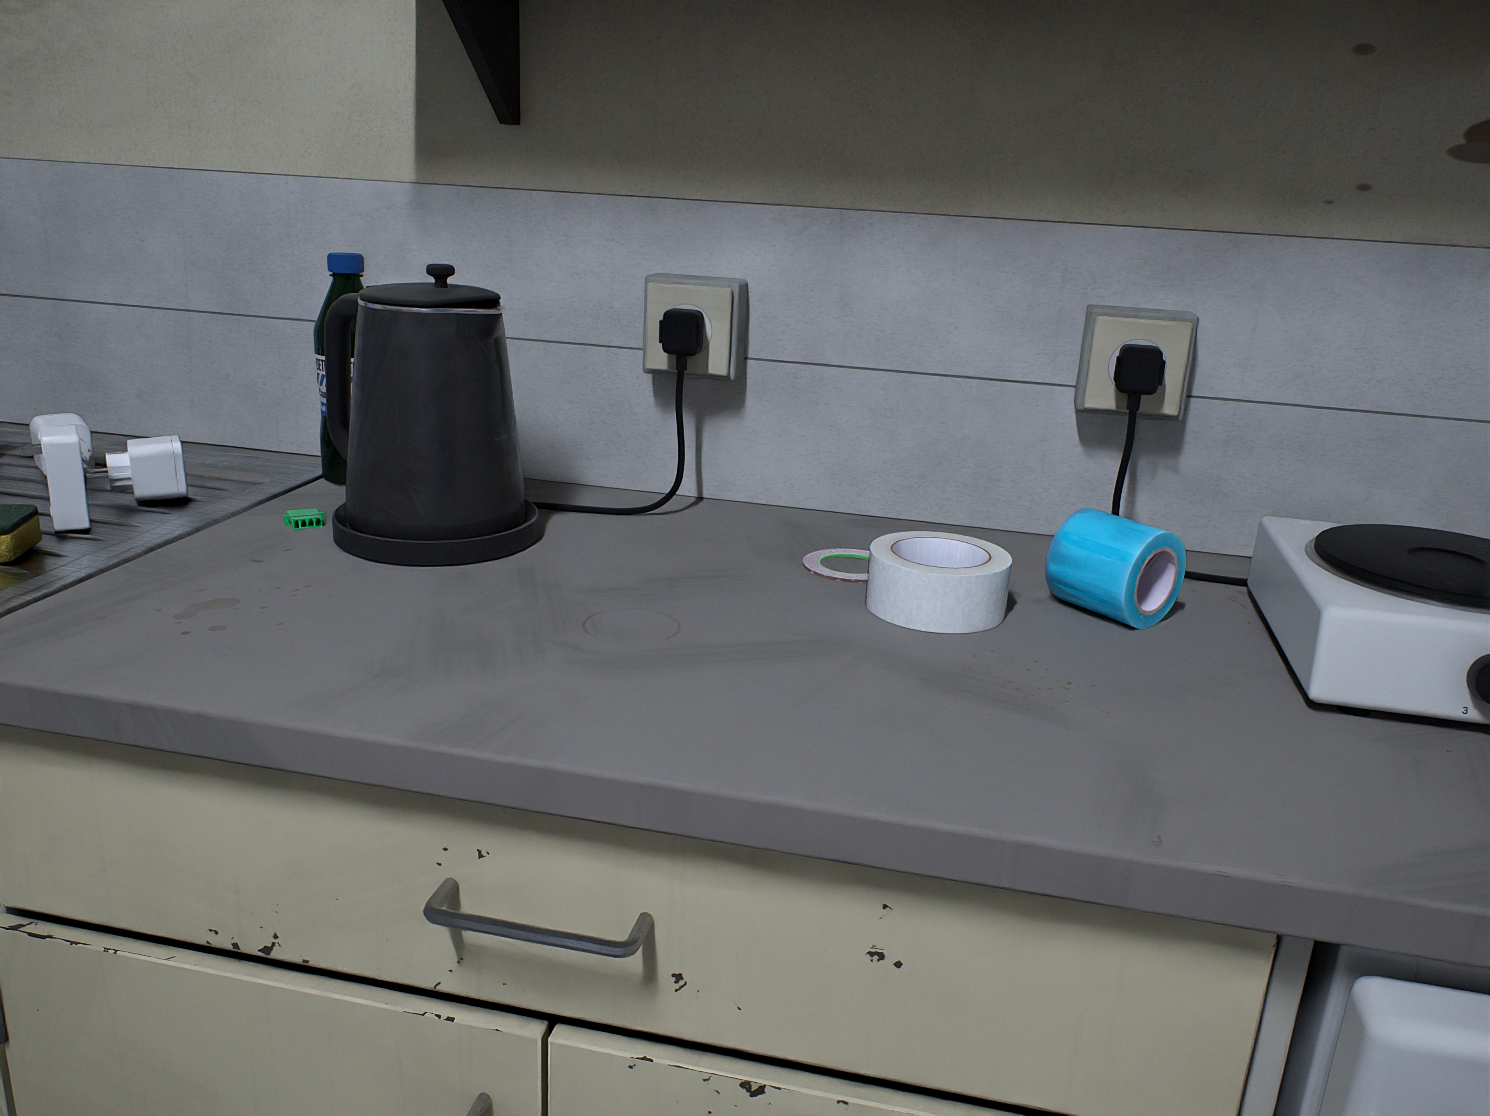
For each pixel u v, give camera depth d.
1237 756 0.757
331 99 1.232
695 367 1.175
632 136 1.178
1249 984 0.673
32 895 0.855
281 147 1.259
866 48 1.109
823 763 0.720
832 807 0.672
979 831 0.657
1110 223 1.108
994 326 1.148
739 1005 0.752
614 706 0.779
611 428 1.263
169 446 1.147
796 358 1.199
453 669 0.821
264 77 1.240
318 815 0.778
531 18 1.165
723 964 0.745
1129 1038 0.699
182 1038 0.865
